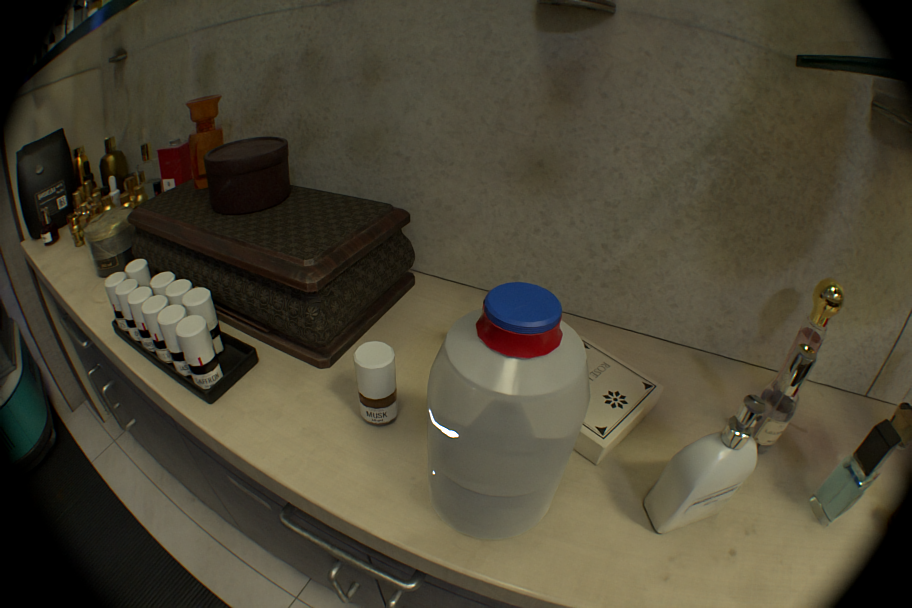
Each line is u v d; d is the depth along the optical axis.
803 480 0.243
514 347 0.177
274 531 0.472
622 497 0.253
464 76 0.357
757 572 0.186
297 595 0.565
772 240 0.309
